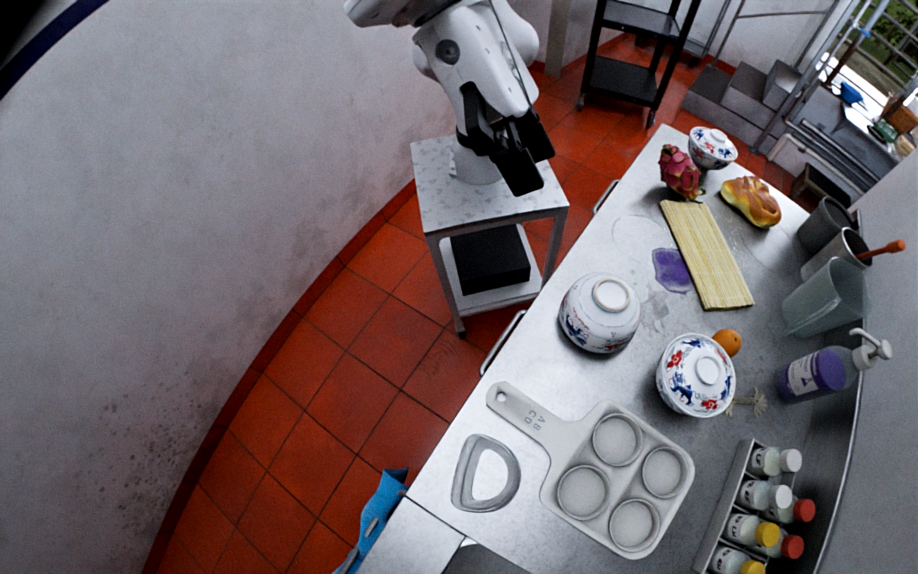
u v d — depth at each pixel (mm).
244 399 1222
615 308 396
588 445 420
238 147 677
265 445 1176
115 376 601
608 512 395
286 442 1190
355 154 1112
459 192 768
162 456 864
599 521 391
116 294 530
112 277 501
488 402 428
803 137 1705
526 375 458
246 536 1048
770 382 481
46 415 386
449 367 1339
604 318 406
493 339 1388
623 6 1475
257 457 1157
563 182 1699
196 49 389
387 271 1458
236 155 687
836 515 322
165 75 366
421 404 1286
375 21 143
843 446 365
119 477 679
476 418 436
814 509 324
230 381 1104
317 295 1384
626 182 591
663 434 445
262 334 1174
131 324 609
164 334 736
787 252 578
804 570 315
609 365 471
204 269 788
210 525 1035
